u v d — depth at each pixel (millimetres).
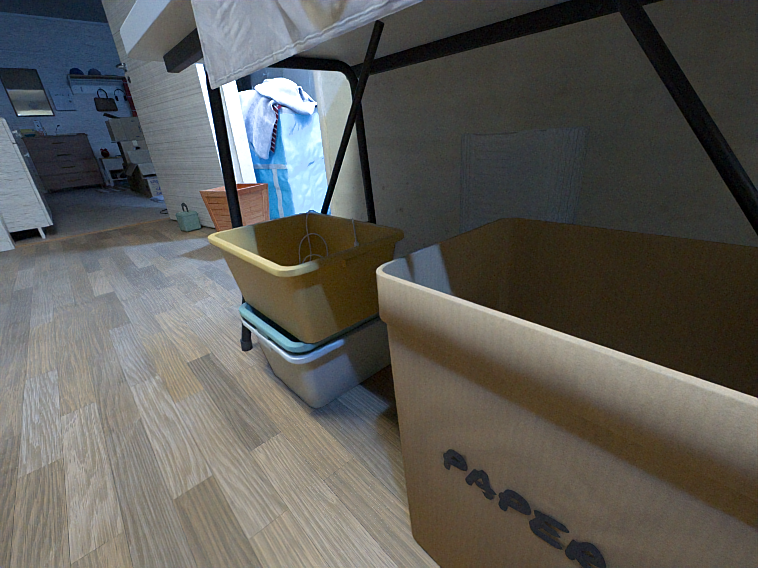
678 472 188
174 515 539
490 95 810
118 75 6022
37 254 2085
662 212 645
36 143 5273
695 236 622
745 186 333
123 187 5635
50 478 618
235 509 541
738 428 158
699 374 370
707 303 348
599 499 232
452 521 385
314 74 1231
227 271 1558
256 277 643
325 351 648
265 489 568
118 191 5164
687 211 619
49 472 630
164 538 509
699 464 174
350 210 1350
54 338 1098
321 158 2370
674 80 344
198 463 625
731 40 520
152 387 835
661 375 174
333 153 1315
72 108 5681
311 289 560
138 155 4620
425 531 444
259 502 549
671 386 173
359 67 949
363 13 224
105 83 5937
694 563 199
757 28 499
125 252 1981
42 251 2144
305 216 883
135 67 2241
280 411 729
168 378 863
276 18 289
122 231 2516
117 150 6266
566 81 691
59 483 608
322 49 762
